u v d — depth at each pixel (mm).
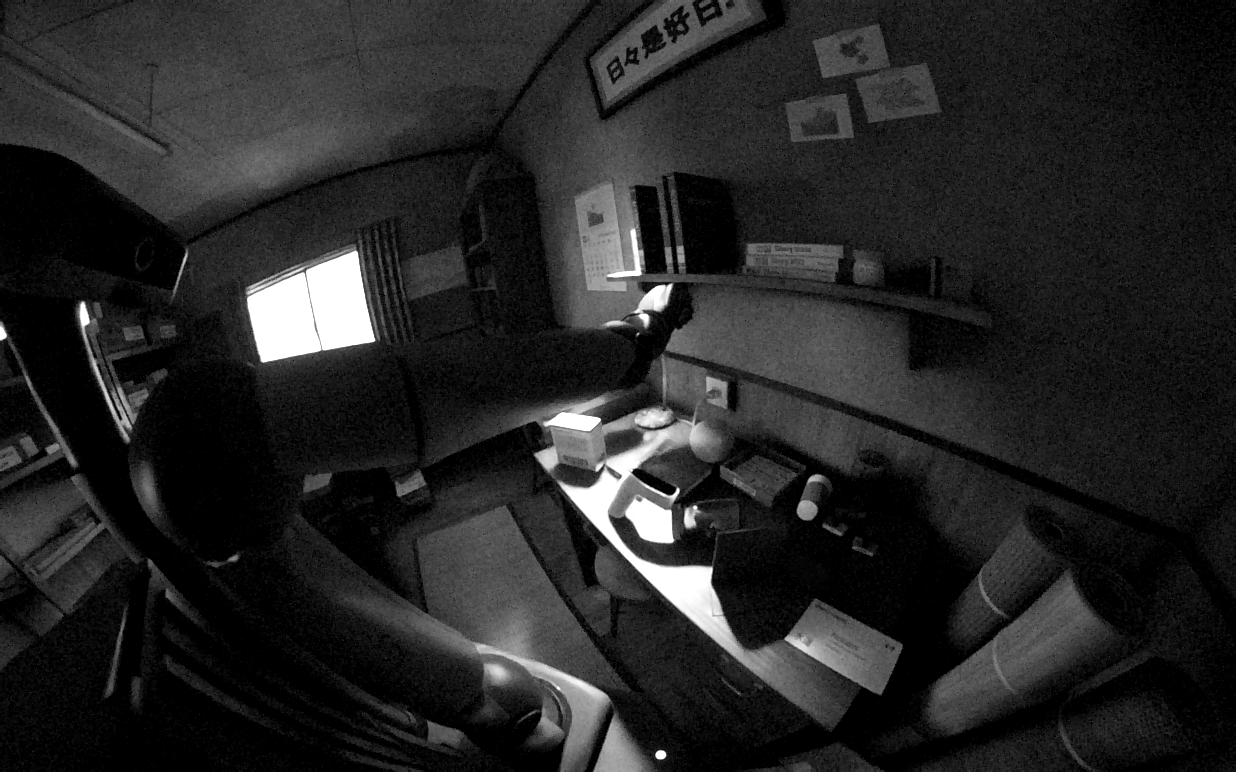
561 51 904
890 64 207
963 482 338
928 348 384
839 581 402
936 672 210
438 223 2038
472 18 588
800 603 394
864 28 195
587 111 961
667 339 396
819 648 303
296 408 90
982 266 244
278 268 1382
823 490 561
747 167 591
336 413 105
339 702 140
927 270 344
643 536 627
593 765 210
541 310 1777
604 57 712
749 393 833
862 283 368
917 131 243
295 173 1075
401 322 2042
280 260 1375
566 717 263
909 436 451
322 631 83
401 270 1939
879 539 444
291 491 91
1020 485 220
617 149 926
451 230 2111
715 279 586
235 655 50
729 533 435
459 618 1049
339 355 119
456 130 1577
